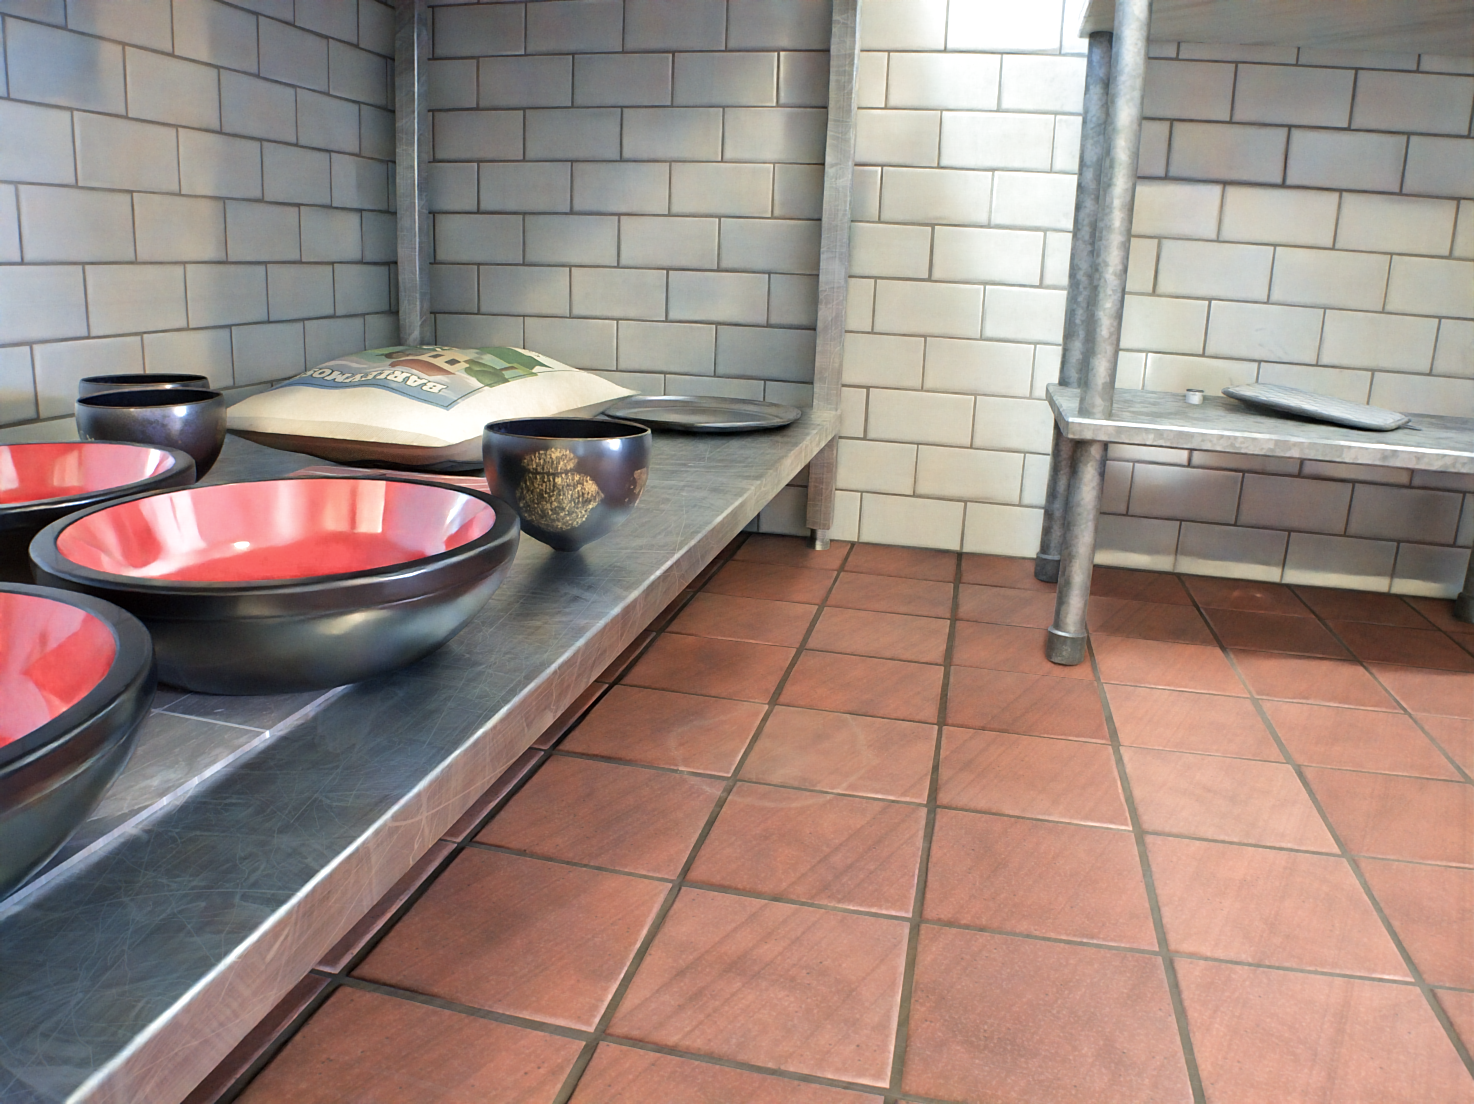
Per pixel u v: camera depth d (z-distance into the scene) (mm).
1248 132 1302
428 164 1572
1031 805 802
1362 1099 497
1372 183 1281
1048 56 1338
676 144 1479
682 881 690
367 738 424
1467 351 1302
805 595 1307
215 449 799
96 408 739
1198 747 912
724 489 927
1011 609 1281
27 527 515
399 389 878
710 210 1492
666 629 1165
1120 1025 556
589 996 570
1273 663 1123
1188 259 1360
